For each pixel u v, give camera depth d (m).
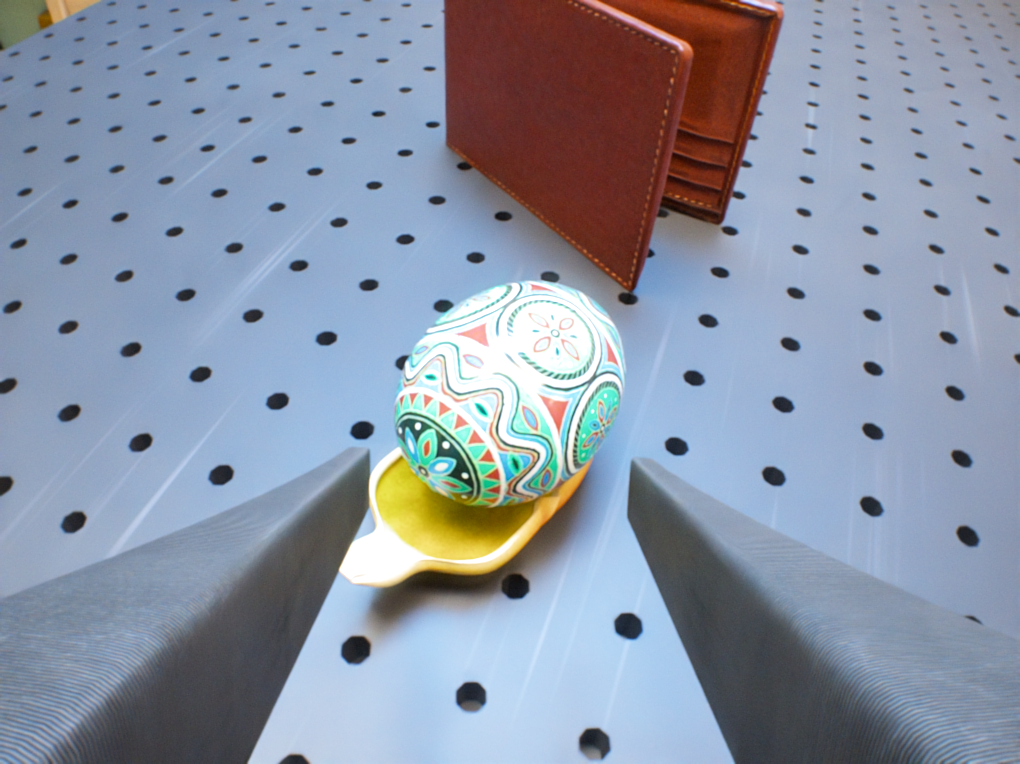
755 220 0.247
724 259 0.230
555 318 0.134
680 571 0.081
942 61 0.375
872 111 0.317
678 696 0.134
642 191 0.192
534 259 0.225
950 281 0.229
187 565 0.054
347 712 0.130
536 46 0.201
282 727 0.127
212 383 0.184
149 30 0.353
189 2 0.382
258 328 0.199
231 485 0.163
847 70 0.350
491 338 0.129
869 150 0.290
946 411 0.188
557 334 0.132
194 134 0.274
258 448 0.171
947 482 0.172
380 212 0.240
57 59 0.329
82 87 0.305
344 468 0.096
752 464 0.174
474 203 0.245
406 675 0.135
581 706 0.133
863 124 0.307
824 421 0.184
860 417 0.186
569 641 0.141
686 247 0.233
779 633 0.052
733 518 0.076
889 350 0.204
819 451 0.177
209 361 0.190
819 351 0.202
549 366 0.128
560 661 0.139
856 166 0.279
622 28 0.171
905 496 0.168
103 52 0.333
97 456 0.167
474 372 0.126
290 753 0.124
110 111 0.288
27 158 0.261
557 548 0.156
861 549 0.158
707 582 0.070
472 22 0.222
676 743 0.128
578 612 0.146
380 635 0.141
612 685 0.136
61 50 0.337
